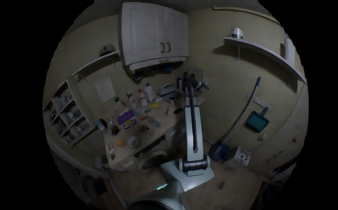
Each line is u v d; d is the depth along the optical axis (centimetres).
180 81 118.4
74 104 31.6
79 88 33.7
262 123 46.4
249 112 60.9
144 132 64.1
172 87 118.8
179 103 97.2
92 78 43.8
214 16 33.1
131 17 23.4
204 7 28.5
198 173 30.2
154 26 41.0
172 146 105.6
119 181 68.0
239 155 69.0
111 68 56.8
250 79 47.8
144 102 89.1
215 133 117.9
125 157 44.2
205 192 62.9
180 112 84.1
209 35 53.9
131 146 50.3
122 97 82.4
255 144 60.0
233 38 28.7
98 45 31.1
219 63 66.2
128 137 58.6
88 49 24.1
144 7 21.0
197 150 36.0
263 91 39.9
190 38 71.3
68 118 22.8
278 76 19.2
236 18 19.9
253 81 45.9
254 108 54.3
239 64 50.1
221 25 36.9
